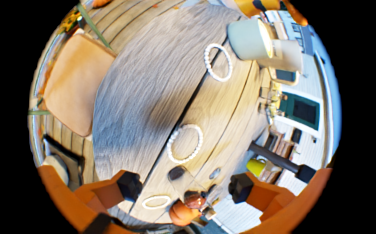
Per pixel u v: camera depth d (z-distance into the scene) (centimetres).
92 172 61.0
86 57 15.1
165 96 11.3
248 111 24.2
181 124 13.6
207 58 11.9
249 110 24.4
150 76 9.8
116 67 7.5
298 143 111.6
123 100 9.0
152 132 11.8
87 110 20.4
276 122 184.5
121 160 10.4
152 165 13.1
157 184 14.7
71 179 33.9
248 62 18.8
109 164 9.5
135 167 11.7
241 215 133.1
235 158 29.3
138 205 13.9
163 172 14.5
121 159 10.4
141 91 9.8
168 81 11.0
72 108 16.6
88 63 16.3
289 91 165.8
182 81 11.9
